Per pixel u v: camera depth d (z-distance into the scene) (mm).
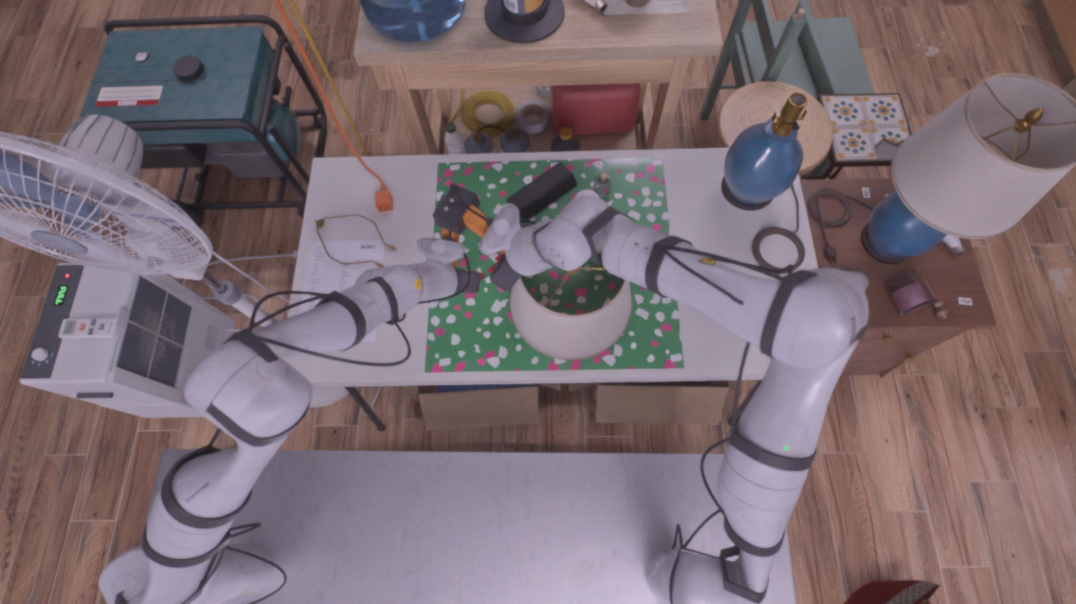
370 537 1069
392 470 1112
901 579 1713
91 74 2505
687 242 670
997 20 2493
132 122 1744
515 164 1399
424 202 1367
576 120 1998
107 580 750
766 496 638
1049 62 2403
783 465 620
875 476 1821
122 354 1509
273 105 2027
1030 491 1793
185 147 1872
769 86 1618
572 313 1255
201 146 1950
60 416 1954
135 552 769
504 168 1395
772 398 646
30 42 2584
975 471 1819
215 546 714
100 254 1000
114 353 1491
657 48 1377
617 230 698
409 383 1227
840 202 1477
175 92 1777
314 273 1306
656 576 926
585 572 1039
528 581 1036
